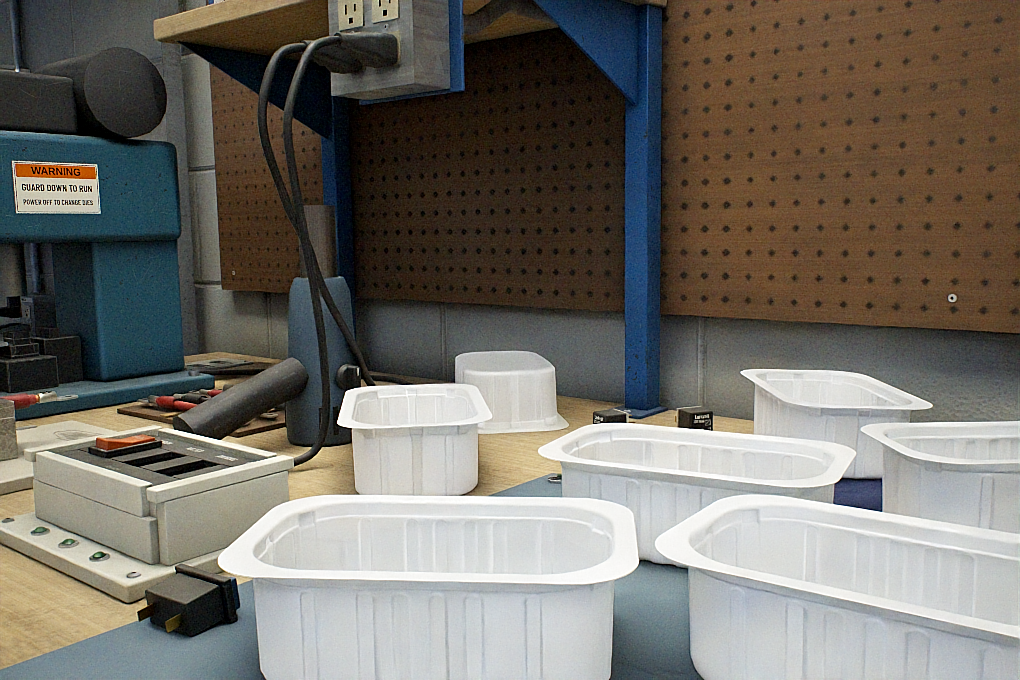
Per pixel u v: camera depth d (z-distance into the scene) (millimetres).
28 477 773
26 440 903
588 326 1155
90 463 632
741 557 486
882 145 884
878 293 901
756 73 956
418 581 389
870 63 884
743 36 961
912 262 878
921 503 601
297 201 763
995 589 433
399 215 1310
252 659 455
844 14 894
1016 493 580
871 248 901
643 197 1016
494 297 1214
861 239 906
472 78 1199
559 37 1106
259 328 1593
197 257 1693
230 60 1206
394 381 1270
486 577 391
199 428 819
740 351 1027
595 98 1083
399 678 406
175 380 1204
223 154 1563
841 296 924
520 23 1074
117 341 1199
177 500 559
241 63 1219
